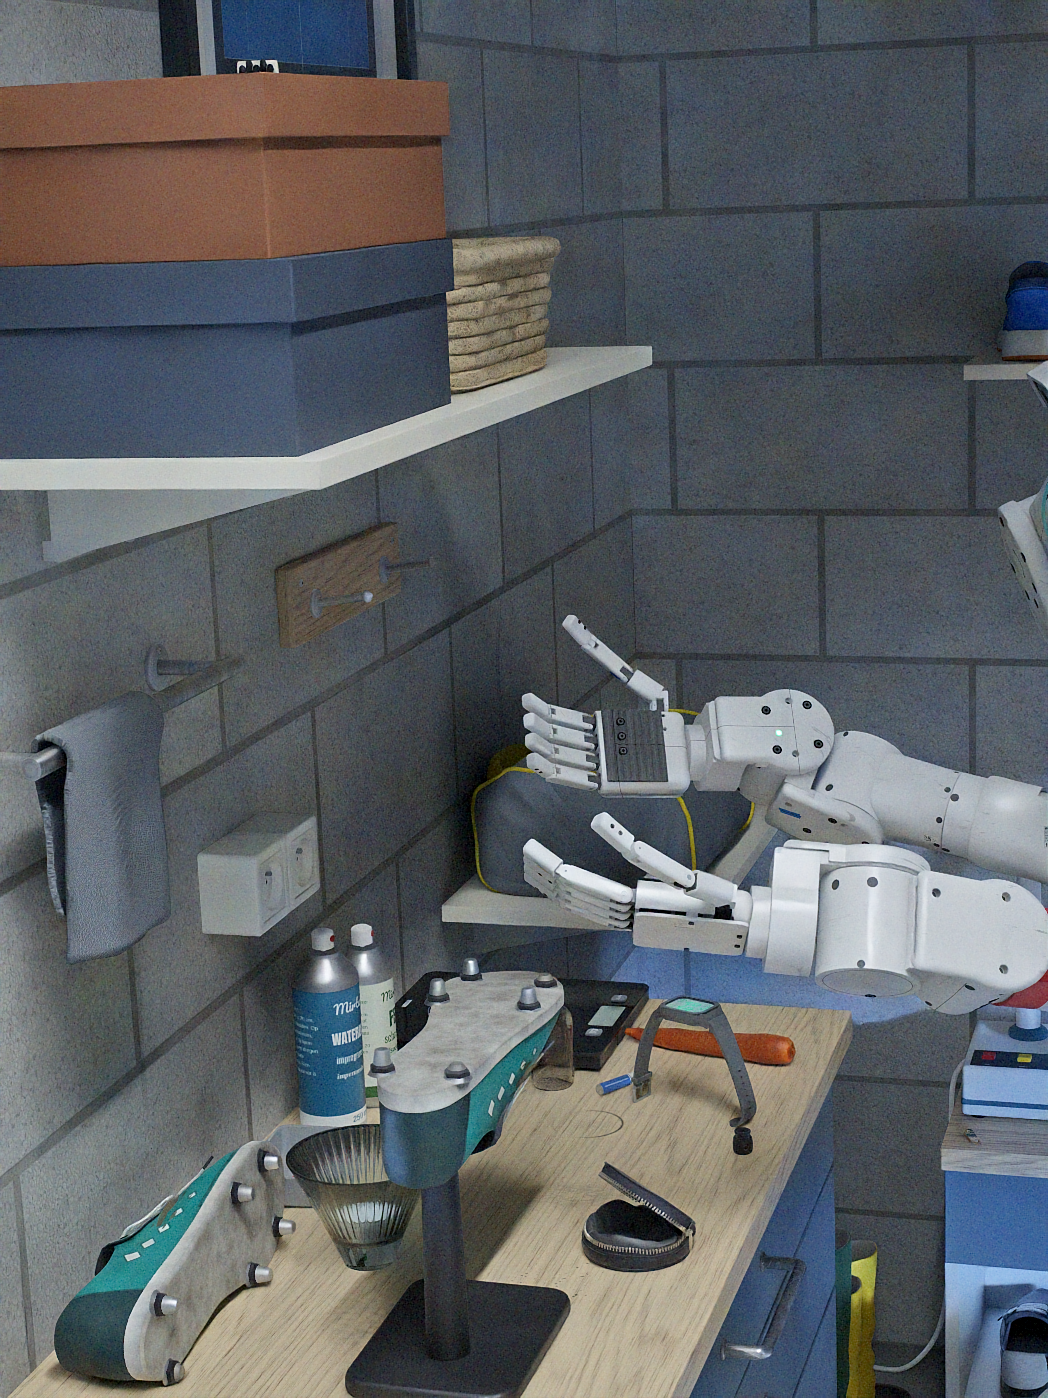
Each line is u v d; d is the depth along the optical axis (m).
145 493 1.675
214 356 1.501
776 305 3.223
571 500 3.044
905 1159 3.429
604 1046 2.258
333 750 2.272
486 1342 1.714
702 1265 1.851
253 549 2.080
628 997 2.388
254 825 2.064
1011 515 2.183
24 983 1.707
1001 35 3.070
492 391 1.884
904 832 2.244
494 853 2.560
